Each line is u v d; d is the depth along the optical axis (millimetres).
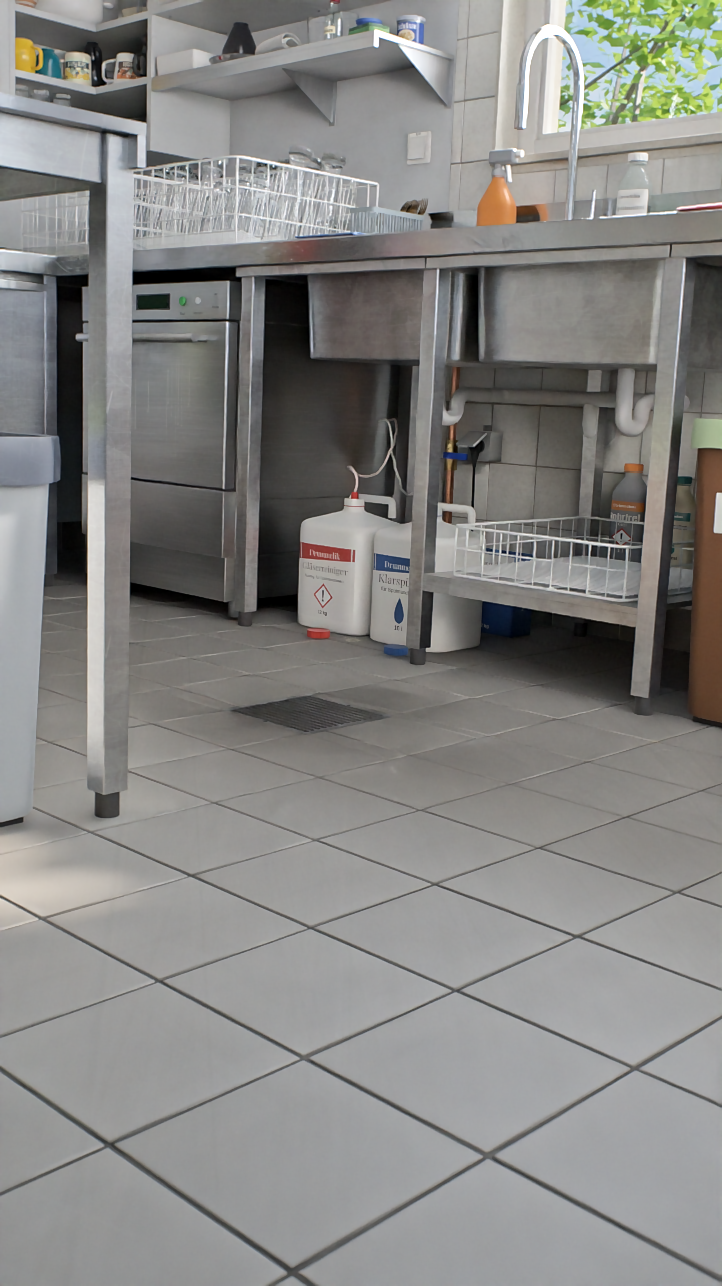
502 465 3505
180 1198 960
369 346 3039
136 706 2414
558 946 1433
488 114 3416
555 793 1986
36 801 1845
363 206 3746
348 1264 892
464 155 3483
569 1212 960
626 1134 1065
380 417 3611
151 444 3437
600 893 1588
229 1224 930
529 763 2144
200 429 3295
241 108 4047
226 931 1430
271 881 1581
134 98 4088
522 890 1587
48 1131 1035
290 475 3409
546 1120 1085
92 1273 872
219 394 3232
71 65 4023
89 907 1481
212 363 3238
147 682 2613
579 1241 927
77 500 4591
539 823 1841
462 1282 878
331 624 3234
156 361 3387
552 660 3008
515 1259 904
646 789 2027
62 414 4494
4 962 1331
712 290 2574
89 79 4053
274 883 1575
